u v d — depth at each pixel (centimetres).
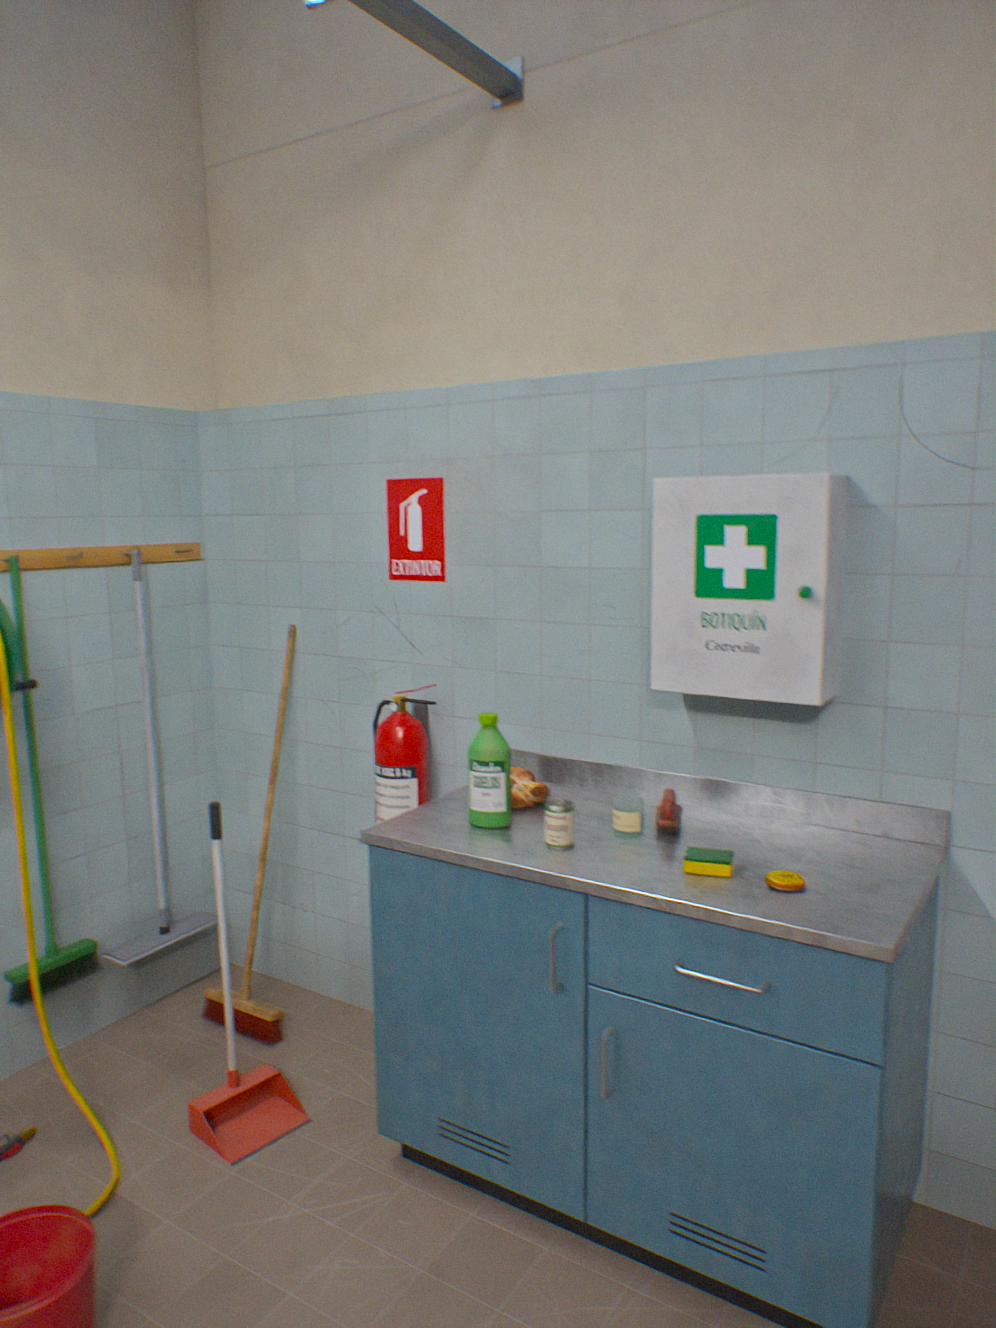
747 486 209.8
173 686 324.5
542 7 247.6
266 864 337.1
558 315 257.4
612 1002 197.2
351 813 311.2
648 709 248.3
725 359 224.8
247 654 327.4
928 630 209.1
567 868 201.9
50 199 275.9
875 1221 175.3
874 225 212.7
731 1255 190.3
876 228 212.5
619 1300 200.9
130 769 312.5
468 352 274.3
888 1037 170.3
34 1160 247.1
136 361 303.8
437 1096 227.7
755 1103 182.8
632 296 245.4
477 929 213.9
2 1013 281.5
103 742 303.2
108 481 297.7
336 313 298.4
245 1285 206.1
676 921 186.6
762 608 211.7
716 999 184.2
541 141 253.0
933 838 213.1
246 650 327.4
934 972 218.5
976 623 203.7
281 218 305.1
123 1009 317.3
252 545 318.7
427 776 282.1
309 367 307.4
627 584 246.5
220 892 254.6
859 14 208.4
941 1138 222.9
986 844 208.7
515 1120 215.7
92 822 302.1
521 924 207.1
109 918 310.0
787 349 226.5
